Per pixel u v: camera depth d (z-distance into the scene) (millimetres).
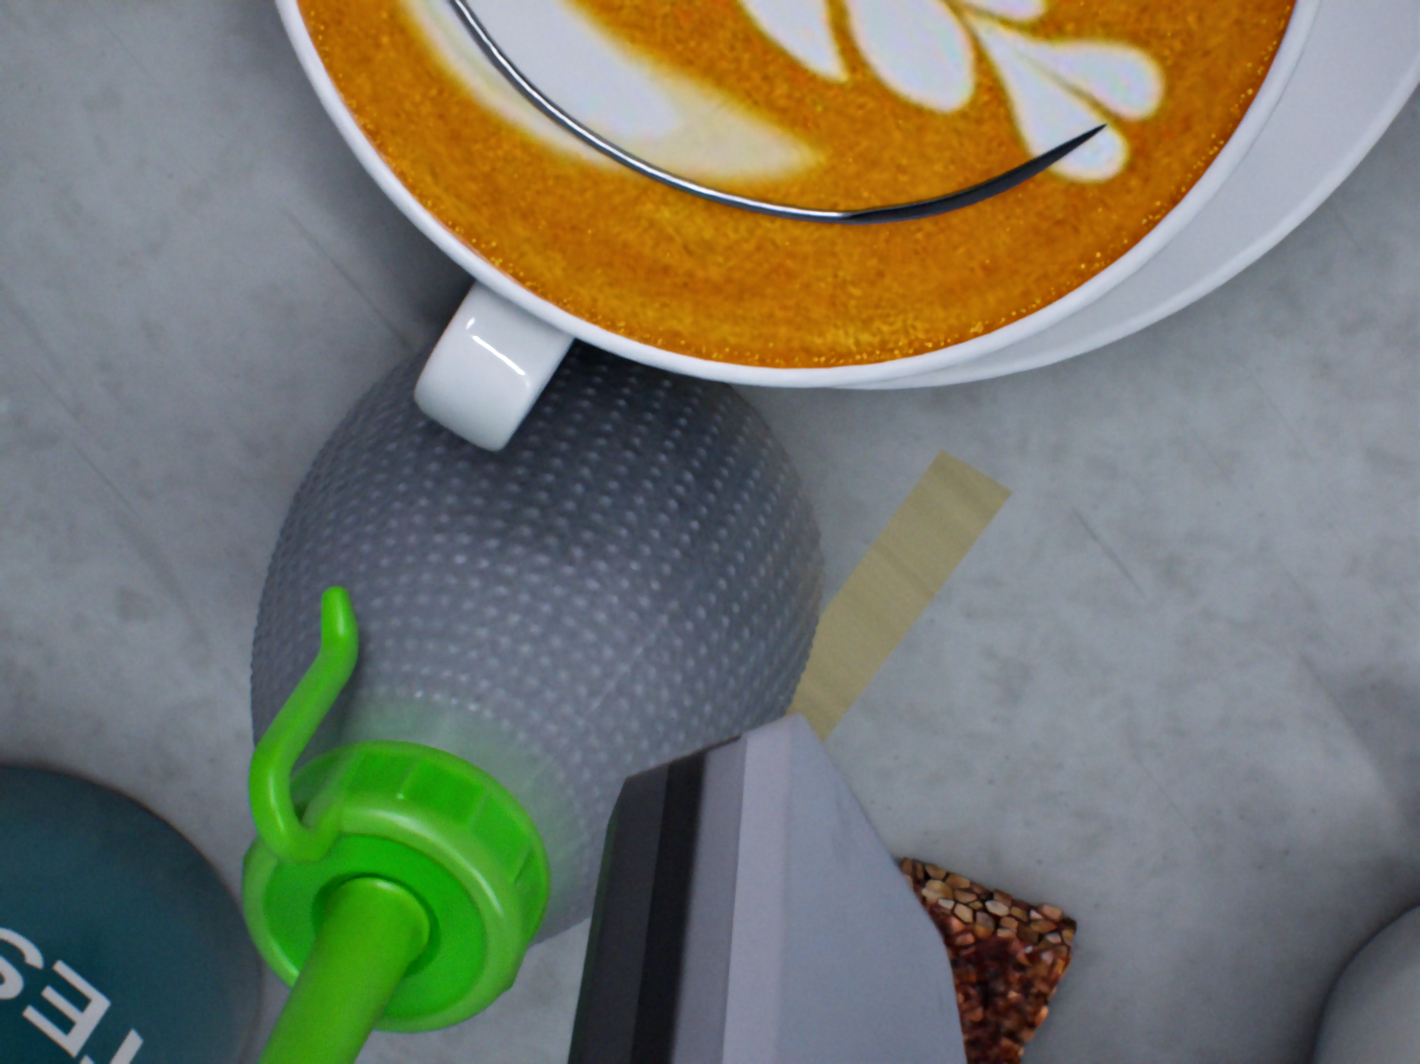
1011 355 266
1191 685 310
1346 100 248
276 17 286
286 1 200
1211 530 298
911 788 326
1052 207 198
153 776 349
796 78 196
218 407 315
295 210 298
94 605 335
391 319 304
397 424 271
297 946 231
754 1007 87
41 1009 304
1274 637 304
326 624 232
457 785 228
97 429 320
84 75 294
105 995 314
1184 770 316
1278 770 314
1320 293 280
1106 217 197
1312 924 325
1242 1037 337
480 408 222
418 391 226
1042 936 325
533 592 245
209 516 324
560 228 207
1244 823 319
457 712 234
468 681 237
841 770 326
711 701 259
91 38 292
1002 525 303
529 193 206
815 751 107
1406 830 315
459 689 236
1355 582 298
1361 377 284
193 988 332
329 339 307
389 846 223
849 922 101
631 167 201
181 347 311
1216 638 305
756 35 195
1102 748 317
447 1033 364
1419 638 300
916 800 326
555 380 273
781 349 209
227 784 347
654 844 101
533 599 245
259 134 294
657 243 206
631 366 280
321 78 203
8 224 307
